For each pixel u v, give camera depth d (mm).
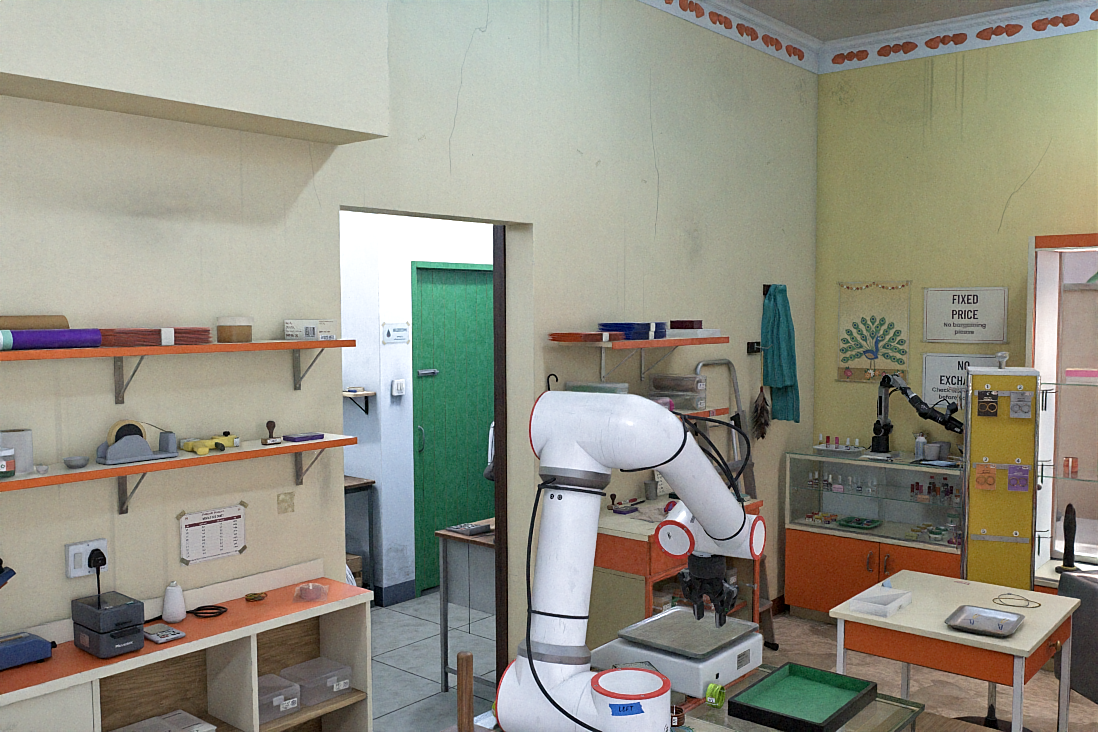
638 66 4398
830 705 1963
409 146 3391
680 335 4412
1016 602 3323
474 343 6387
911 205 5458
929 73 5355
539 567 1511
